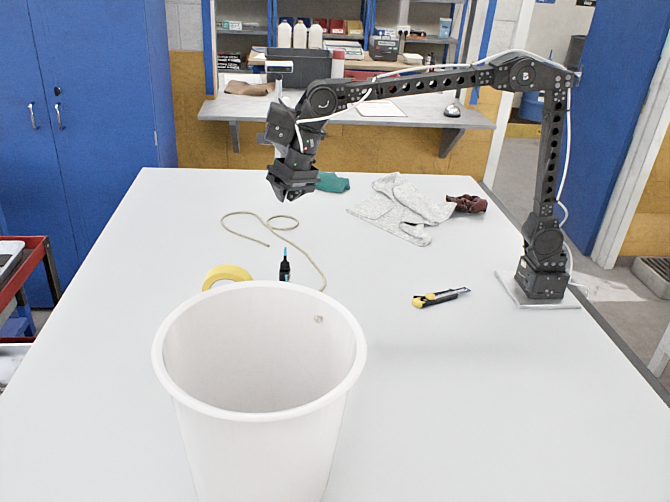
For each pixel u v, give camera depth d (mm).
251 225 1524
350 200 1719
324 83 994
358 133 2685
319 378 819
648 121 2845
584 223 3391
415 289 1274
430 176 1953
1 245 1383
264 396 881
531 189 4362
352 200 1720
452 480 806
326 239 1474
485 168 2838
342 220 1585
